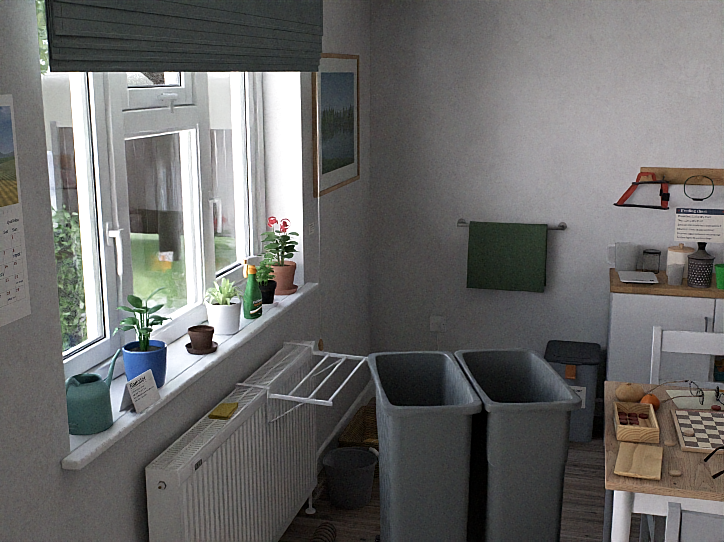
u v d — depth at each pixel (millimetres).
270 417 3044
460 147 4625
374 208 4807
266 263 3395
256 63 2936
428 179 4701
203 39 2514
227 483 2688
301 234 3714
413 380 2943
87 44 1955
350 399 4608
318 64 3582
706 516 1908
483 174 4624
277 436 3109
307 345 3423
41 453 1989
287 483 3241
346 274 4410
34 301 1936
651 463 2381
